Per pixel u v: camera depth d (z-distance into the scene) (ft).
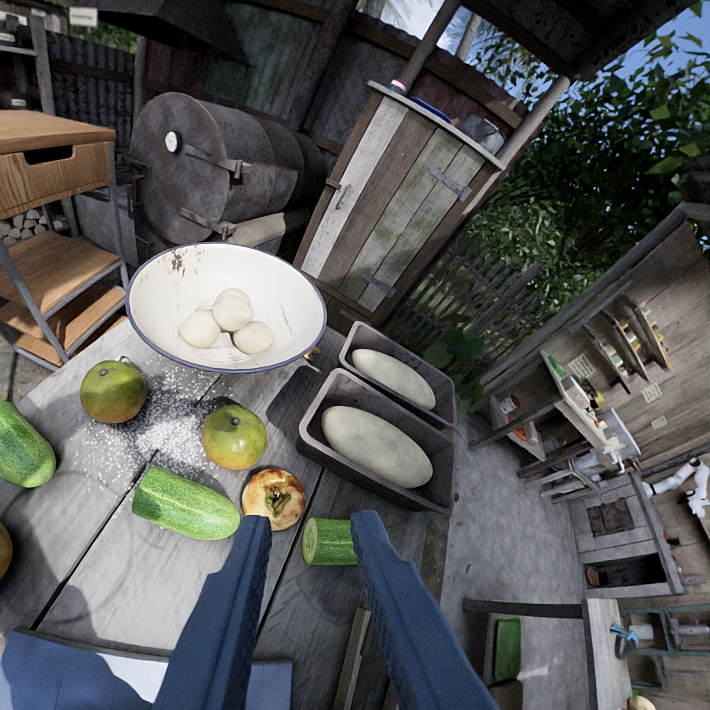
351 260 3.673
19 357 2.096
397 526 1.040
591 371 4.837
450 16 1.678
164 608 0.473
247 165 2.016
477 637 2.889
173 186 2.205
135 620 0.409
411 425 1.219
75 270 1.963
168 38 2.104
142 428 0.767
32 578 0.311
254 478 0.856
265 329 1.147
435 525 4.117
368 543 0.236
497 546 4.402
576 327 4.258
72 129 1.021
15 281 1.143
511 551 4.475
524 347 5.347
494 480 5.687
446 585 3.396
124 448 0.690
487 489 5.359
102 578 0.429
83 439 0.615
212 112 1.625
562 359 4.990
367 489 1.065
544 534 5.361
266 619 0.594
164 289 0.970
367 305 4.167
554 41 1.542
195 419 0.903
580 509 6.471
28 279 1.552
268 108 3.496
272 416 1.099
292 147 2.946
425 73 2.551
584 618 1.596
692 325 2.949
